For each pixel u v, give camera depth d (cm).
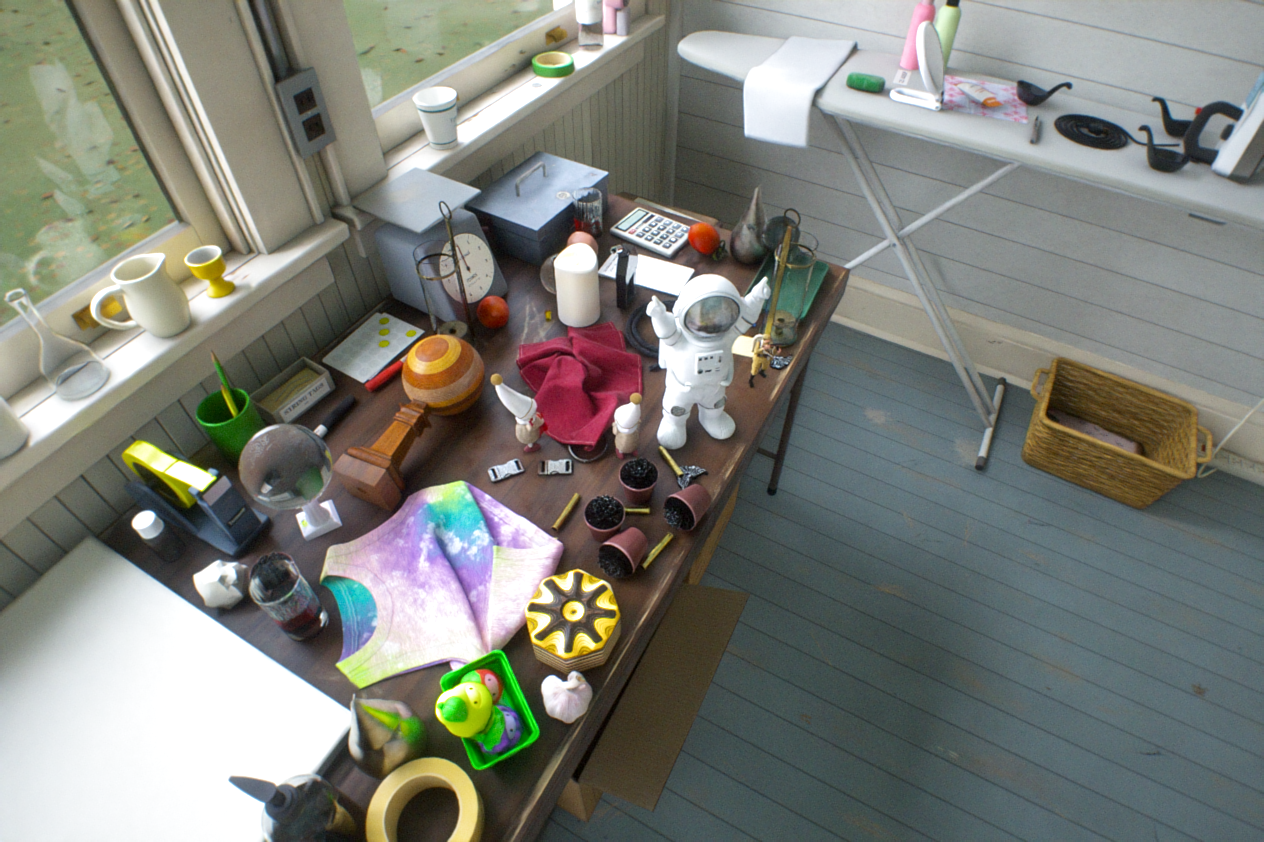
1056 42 156.4
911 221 204.2
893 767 143.5
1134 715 150.3
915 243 208.2
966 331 217.2
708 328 88.0
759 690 154.4
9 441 78.9
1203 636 162.8
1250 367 182.0
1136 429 199.6
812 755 145.2
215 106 90.1
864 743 146.8
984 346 217.5
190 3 82.0
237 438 97.0
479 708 70.2
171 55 84.2
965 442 203.3
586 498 99.0
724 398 103.0
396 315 125.1
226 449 98.0
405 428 99.0
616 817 136.9
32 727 74.4
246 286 101.4
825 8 176.5
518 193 135.9
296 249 107.7
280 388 109.6
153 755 73.0
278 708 76.9
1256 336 176.1
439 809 72.1
